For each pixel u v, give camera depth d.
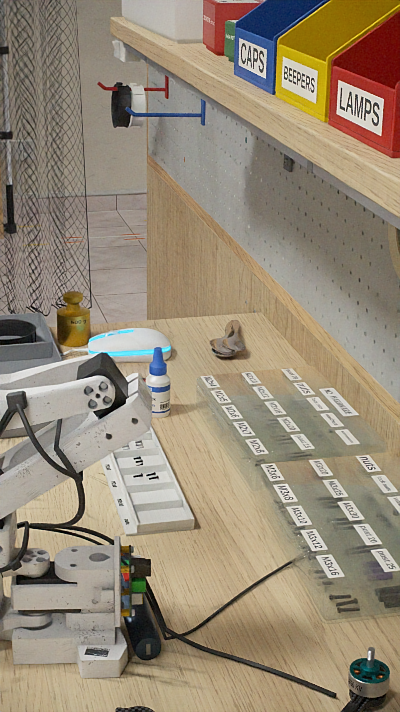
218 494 1.093
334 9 0.847
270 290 1.529
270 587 0.948
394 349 1.149
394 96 0.656
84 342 1.441
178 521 1.025
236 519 1.050
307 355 1.401
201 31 1.152
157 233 2.183
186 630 0.891
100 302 4.239
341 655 0.865
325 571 0.896
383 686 0.795
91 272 4.570
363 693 0.795
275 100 0.847
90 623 0.849
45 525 0.850
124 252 4.828
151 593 0.880
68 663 0.851
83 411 0.773
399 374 1.141
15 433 1.195
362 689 0.794
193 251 1.919
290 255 1.438
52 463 0.761
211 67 1.000
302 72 0.799
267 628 0.895
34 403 0.770
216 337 1.477
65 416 0.774
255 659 0.859
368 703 0.797
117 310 4.162
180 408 1.273
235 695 0.820
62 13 5.097
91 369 0.782
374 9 0.854
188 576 0.961
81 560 0.840
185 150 1.925
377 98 0.678
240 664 0.853
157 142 2.128
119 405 0.793
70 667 0.846
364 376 1.228
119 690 0.823
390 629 0.896
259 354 1.425
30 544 1.004
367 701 0.797
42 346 1.388
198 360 1.404
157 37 1.198
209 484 1.111
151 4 1.222
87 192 5.396
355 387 1.256
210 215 1.799
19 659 0.846
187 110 1.891
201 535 1.023
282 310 1.483
